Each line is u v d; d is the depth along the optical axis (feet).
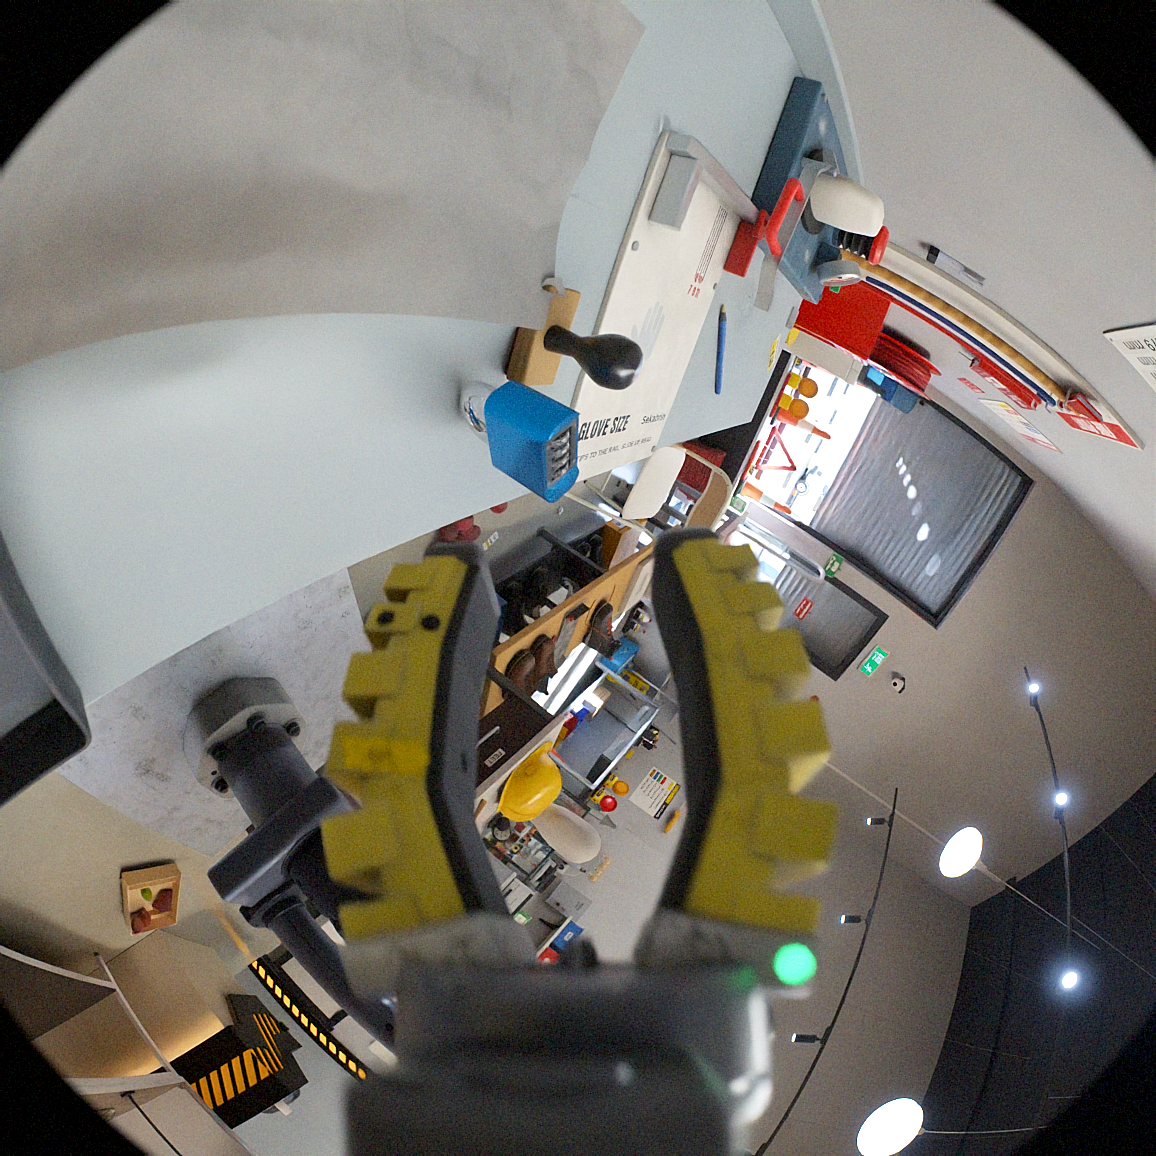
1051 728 8.961
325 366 0.483
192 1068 1.720
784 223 0.899
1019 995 5.336
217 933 5.038
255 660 1.337
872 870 13.993
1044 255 0.782
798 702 0.208
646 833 14.003
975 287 1.723
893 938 11.342
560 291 0.660
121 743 0.878
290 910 1.047
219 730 1.132
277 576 0.604
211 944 4.942
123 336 0.230
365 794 0.190
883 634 12.370
